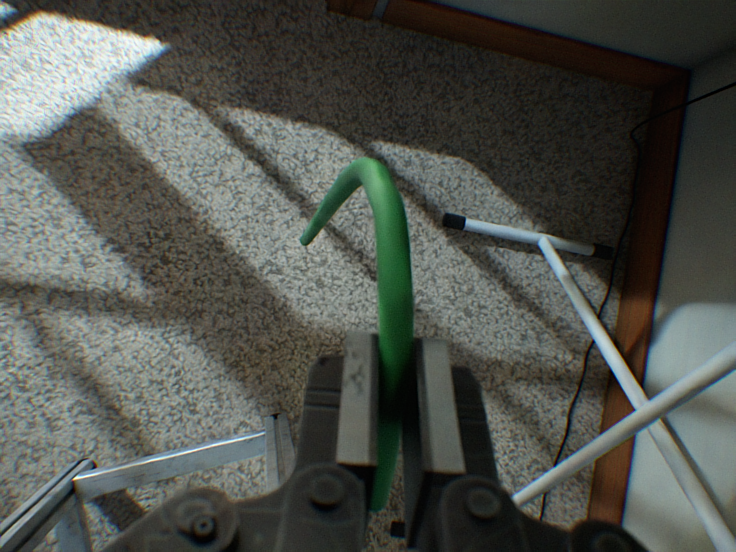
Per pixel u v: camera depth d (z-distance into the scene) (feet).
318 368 0.403
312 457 0.342
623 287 4.233
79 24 3.692
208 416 3.778
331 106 3.940
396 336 0.403
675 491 3.460
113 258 3.701
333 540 0.284
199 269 3.784
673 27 3.539
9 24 3.627
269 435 3.273
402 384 0.410
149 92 3.753
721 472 3.162
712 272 3.483
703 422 3.345
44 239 3.638
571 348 4.188
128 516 3.691
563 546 0.301
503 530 0.297
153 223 3.743
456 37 4.017
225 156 3.822
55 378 3.635
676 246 3.832
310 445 0.349
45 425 3.622
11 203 3.611
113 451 3.683
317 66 3.929
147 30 3.757
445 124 4.065
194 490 0.298
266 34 3.878
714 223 3.539
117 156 3.715
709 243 3.549
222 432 3.791
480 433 0.370
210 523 0.277
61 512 2.992
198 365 3.774
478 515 0.297
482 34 3.916
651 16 3.466
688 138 3.909
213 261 3.799
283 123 3.886
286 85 3.894
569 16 3.613
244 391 3.817
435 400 0.371
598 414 4.213
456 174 4.072
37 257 3.630
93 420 3.667
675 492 3.458
